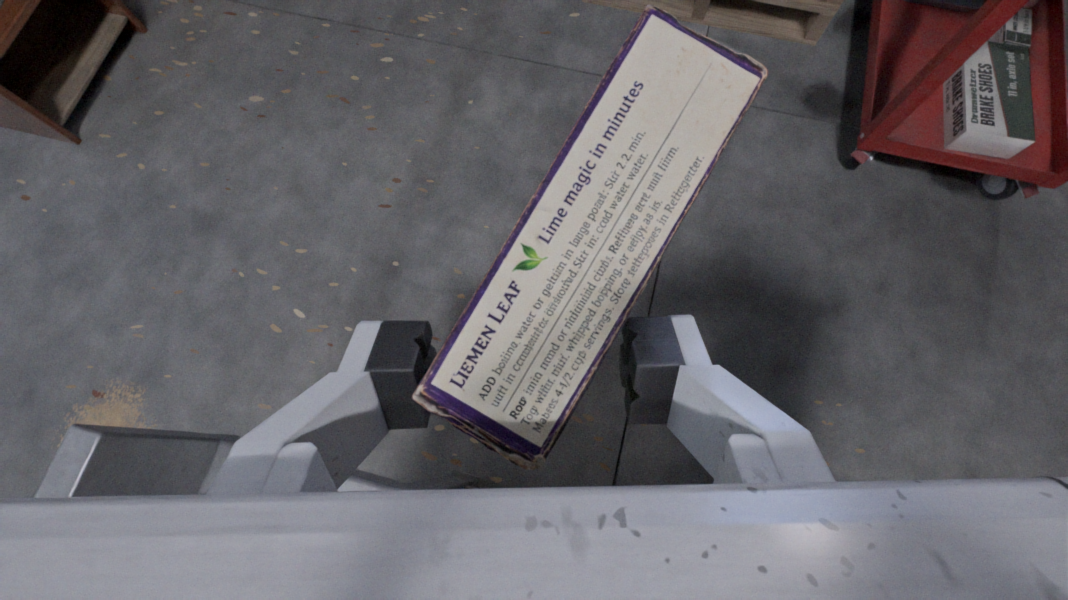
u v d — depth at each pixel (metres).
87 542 0.061
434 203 1.351
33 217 1.355
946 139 1.220
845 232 1.311
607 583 0.057
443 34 1.510
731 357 1.222
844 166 1.366
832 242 1.303
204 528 0.062
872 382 1.200
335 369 1.227
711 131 0.093
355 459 0.099
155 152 1.407
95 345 1.252
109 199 1.368
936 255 1.289
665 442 1.168
